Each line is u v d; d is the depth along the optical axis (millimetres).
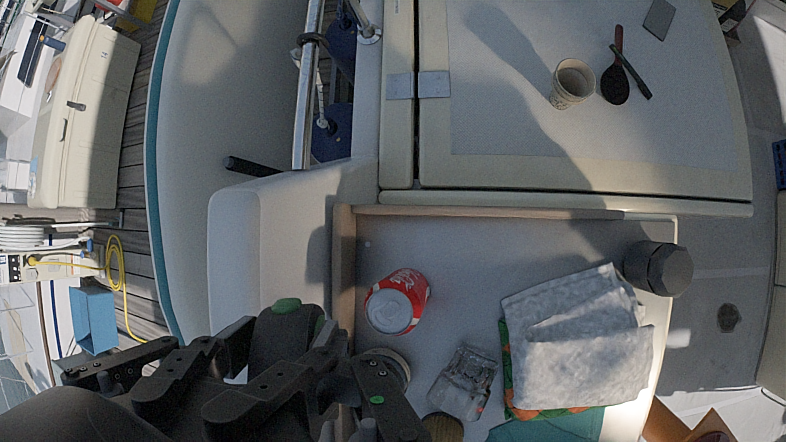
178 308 695
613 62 537
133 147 1725
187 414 72
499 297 405
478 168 606
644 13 510
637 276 328
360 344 446
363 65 684
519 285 399
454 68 617
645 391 346
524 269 398
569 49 560
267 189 285
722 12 720
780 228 819
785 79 783
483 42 603
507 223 404
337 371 115
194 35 653
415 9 770
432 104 628
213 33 712
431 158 627
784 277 767
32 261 1155
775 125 840
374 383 98
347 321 415
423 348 426
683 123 497
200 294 750
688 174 497
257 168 903
